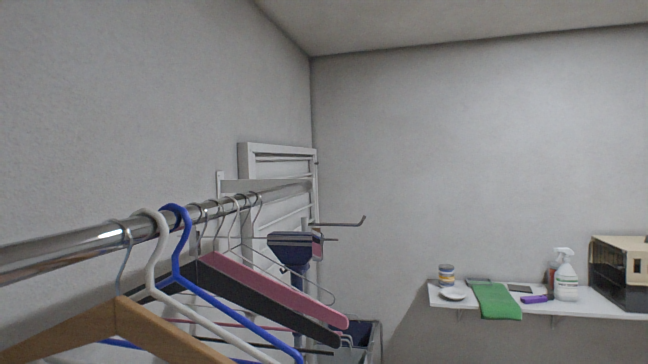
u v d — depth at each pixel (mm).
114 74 665
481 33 1696
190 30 905
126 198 689
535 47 1721
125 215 686
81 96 596
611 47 1640
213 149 1005
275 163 1453
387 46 1859
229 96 1101
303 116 1878
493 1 1345
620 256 1651
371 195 1971
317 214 1959
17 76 496
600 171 1683
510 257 1808
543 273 1773
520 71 1744
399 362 1987
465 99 1817
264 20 1383
